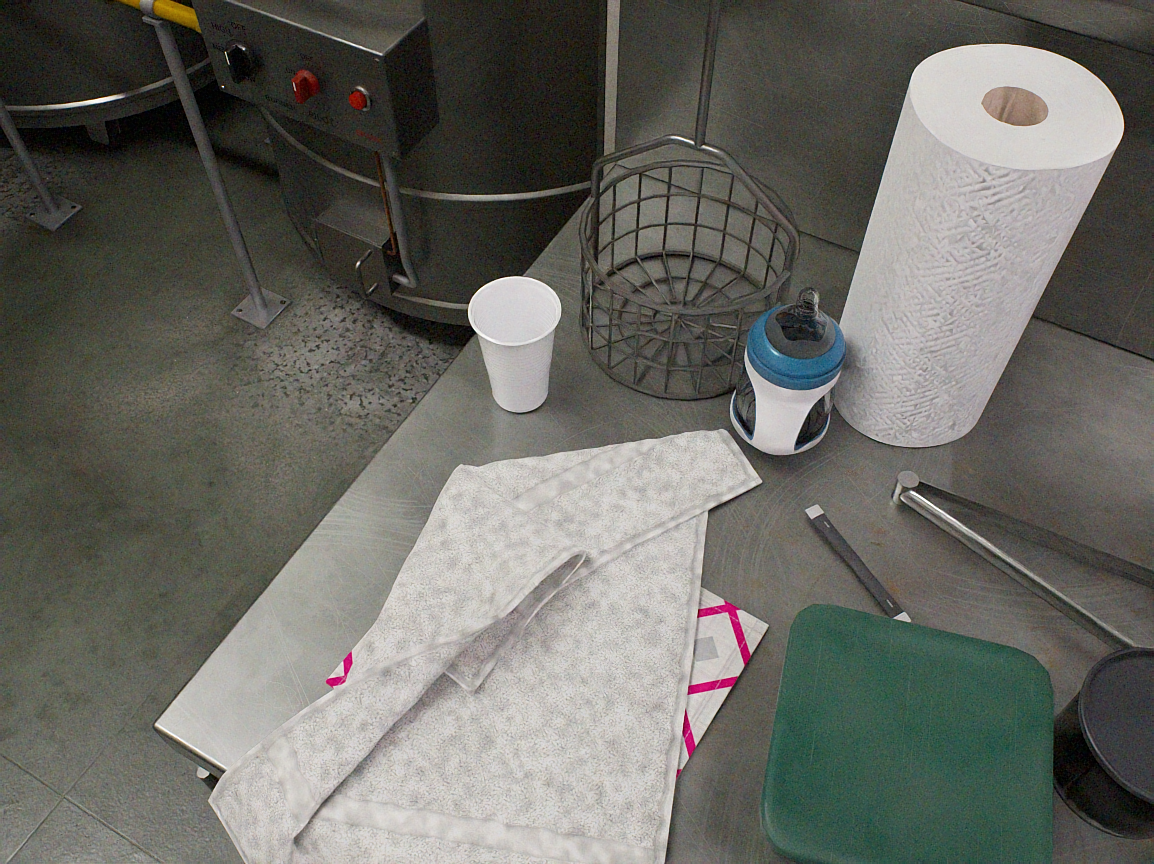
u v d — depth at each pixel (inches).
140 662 60.71
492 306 32.38
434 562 29.45
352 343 75.17
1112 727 24.80
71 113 80.71
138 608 62.74
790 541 31.08
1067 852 25.88
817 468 32.63
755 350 30.31
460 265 65.13
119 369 73.68
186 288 78.33
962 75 26.42
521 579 28.38
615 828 25.84
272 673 28.59
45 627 62.00
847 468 32.64
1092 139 24.93
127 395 72.31
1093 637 29.28
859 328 31.00
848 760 23.28
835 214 37.49
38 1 73.69
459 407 34.01
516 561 29.03
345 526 31.34
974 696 24.17
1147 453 33.01
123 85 80.58
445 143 57.63
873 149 34.78
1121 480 32.40
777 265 37.87
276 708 28.00
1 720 58.64
